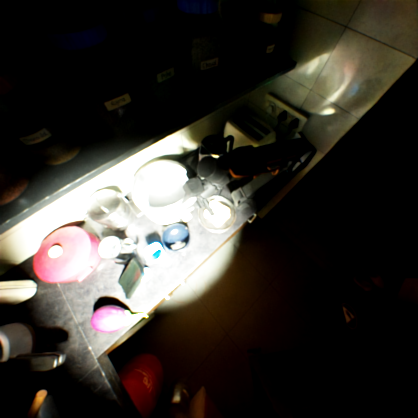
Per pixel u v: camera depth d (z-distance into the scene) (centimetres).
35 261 57.0
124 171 70.9
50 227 64.2
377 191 191.8
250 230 163.2
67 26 23.0
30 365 43.0
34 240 63.0
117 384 53.9
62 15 24.7
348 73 54.0
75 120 41.9
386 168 187.1
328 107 64.8
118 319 53.7
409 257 159.9
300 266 151.1
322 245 160.6
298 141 49.4
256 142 74.4
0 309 55.9
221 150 67.3
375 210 180.5
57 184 33.7
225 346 123.1
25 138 28.3
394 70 45.7
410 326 109.2
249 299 137.5
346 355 123.9
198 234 74.2
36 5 27.4
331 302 139.5
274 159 46.3
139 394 79.7
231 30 57.5
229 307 134.3
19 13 26.8
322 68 58.4
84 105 44.1
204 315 131.0
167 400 93.7
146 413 77.3
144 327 125.3
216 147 67.4
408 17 38.1
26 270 63.9
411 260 158.7
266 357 106.1
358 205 182.0
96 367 53.0
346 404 64.0
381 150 204.5
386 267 154.5
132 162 70.5
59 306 59.6
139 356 107.1
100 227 73.1
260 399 97.3
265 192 85.4
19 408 47.1
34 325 56.6
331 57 54.6
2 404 47.1
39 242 65.4
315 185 190.7
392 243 165.3
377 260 157.0
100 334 56.9
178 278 66.1
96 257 63.7
